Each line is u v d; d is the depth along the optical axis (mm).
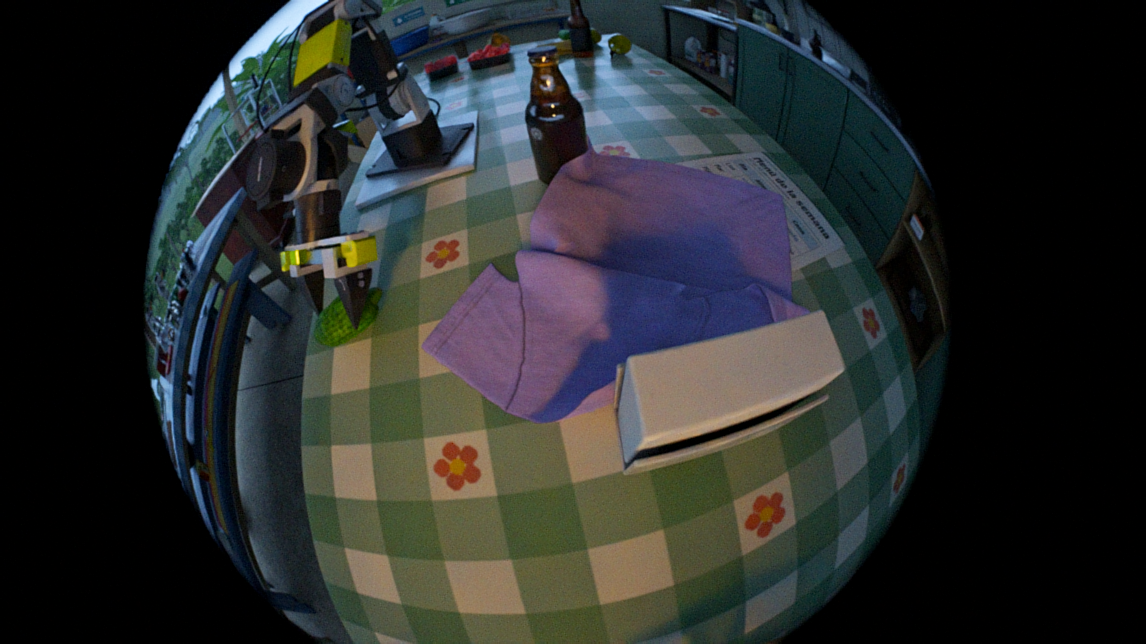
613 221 361
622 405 208
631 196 383
